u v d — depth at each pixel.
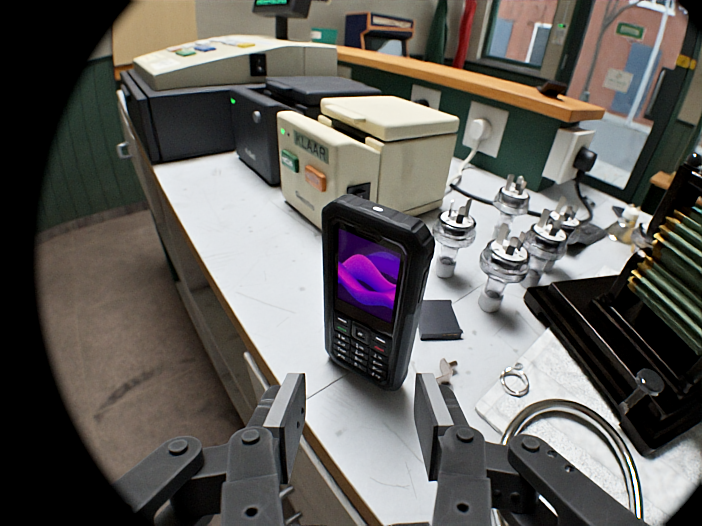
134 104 0.452
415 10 2.658
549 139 0.515
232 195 0.417
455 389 0.229
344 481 0.177
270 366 0.224
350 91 0.455
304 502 0.350
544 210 0.301
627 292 0.252
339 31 2.320
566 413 0.217
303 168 0.349
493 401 0.219
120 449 0.871
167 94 0.428
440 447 0.095
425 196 0.419
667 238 0.208
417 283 0.160
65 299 1.298
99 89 1.490
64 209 1.628
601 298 0.264
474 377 0.239
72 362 1.062
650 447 0.187
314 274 0.310
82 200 1.693
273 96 0.482
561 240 0.295
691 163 0.191
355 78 0.808
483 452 0.086
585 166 0.505
